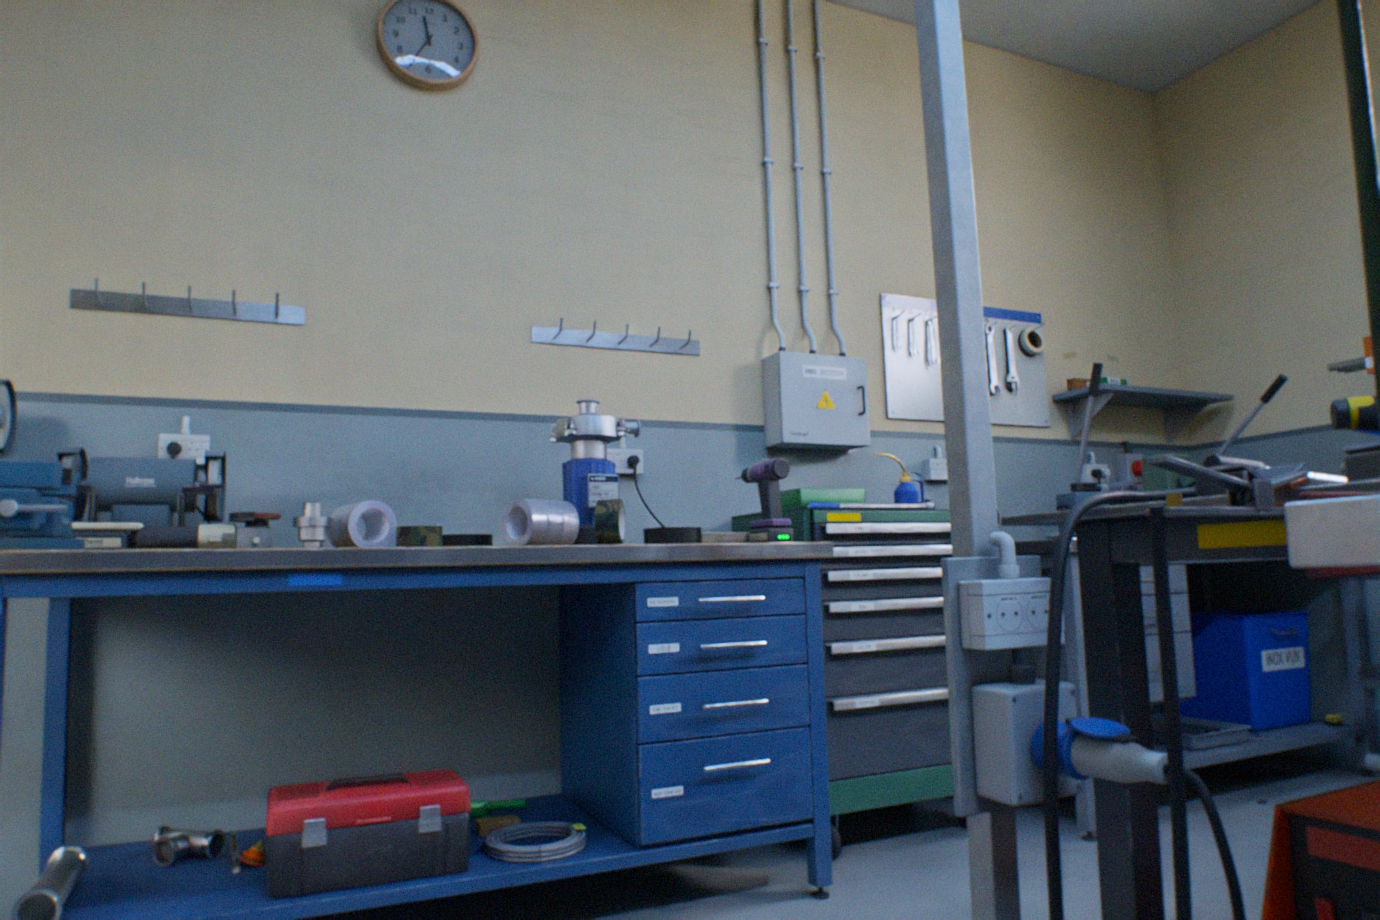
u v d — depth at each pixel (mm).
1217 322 3791
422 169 2675
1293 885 926
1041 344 3545
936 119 1118
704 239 3036
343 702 2409
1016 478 3467
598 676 2289
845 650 2464
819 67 3303
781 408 2939
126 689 2208
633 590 2091
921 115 3501
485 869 1905
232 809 2270
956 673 995
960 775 981
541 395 2739
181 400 2338
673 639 2094
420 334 2614
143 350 2316
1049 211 3723
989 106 3659
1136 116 4032
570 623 2516
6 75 2258
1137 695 1038
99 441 2250
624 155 2953
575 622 2474
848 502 2717
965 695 996
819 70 3302
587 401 2392
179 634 2271
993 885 996
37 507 1485
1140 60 3811
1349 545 386
